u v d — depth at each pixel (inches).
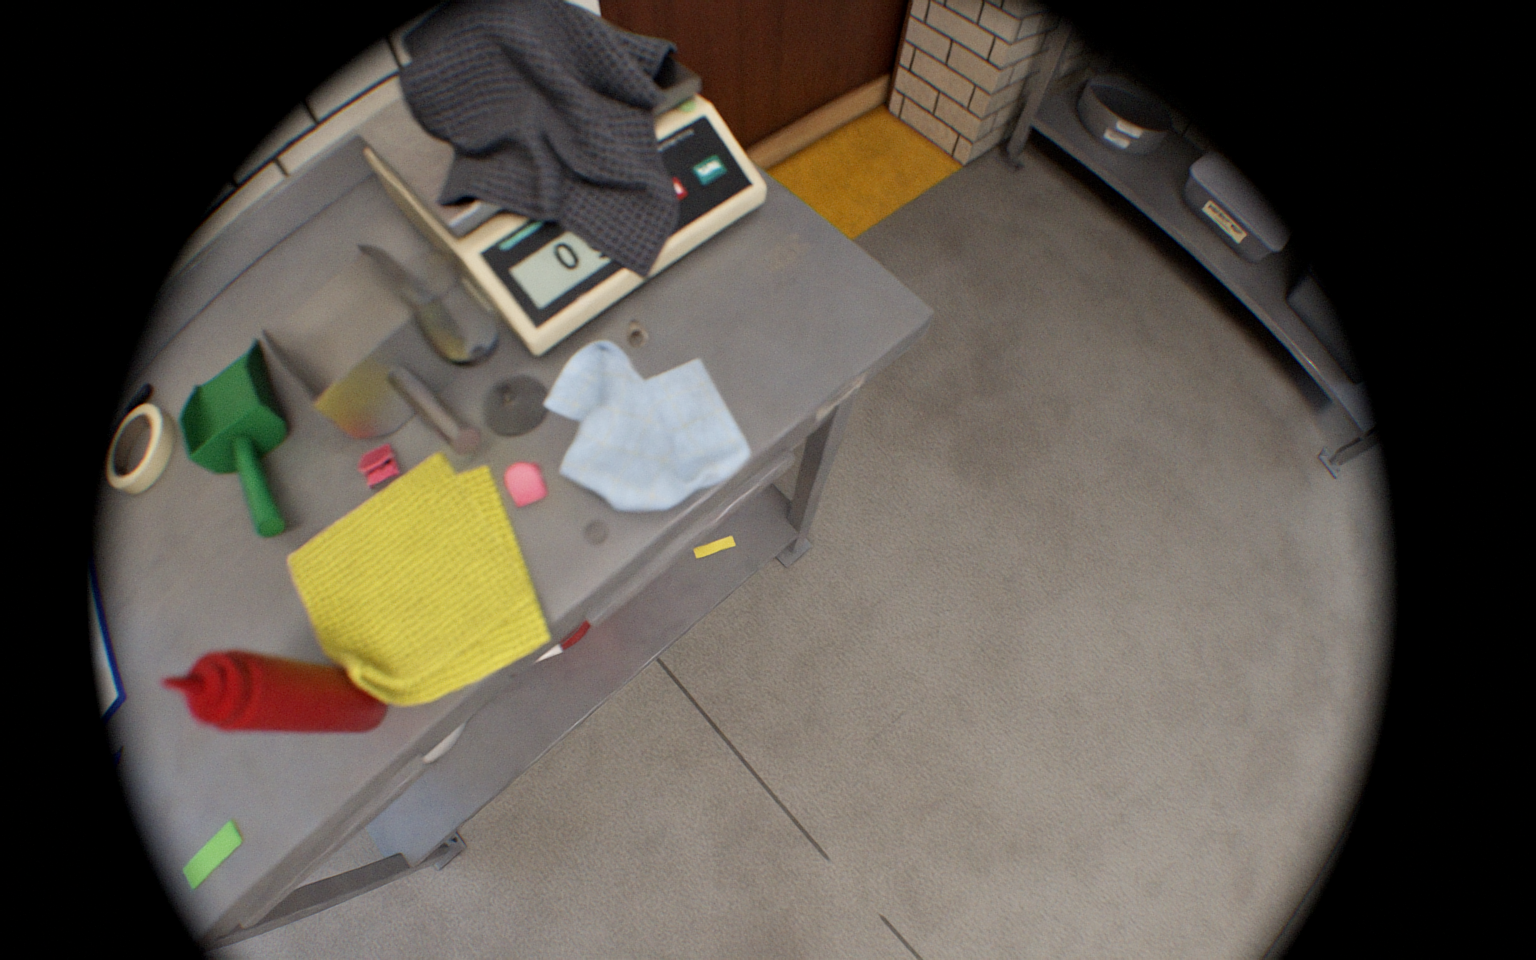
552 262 20.58
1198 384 61.81
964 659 54.21
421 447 21.38
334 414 18.68
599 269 21.18
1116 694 53.43
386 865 39.82
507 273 20.14
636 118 19.89
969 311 63.49
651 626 46.85
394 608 19.45
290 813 18.16
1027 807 51.01
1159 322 63.78
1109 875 49.47
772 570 56.17
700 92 53.20
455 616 19.36
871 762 51.97
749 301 22.95
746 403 21.84
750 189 22.58
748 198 22.69
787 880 49.57
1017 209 67.50
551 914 48.70
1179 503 58.19
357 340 22.54
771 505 49.38
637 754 52.04
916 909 48.97
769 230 23.85
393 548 19.93
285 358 20.91
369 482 20.74
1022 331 62.96
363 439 21.48
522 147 18.05
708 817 50.80
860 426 59.88
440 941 47.92
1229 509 58.11
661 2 42.10
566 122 18.34
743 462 21.27
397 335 18.60
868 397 60.70
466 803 43.48
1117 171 59.83
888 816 50.87
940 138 68.71
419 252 23.67
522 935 48.22
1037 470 58.87
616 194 20.69
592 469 20.31
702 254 23.52
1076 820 50.69
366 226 24.14
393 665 18.78
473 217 18.95
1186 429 60.34
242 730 13.27
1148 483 58.69
